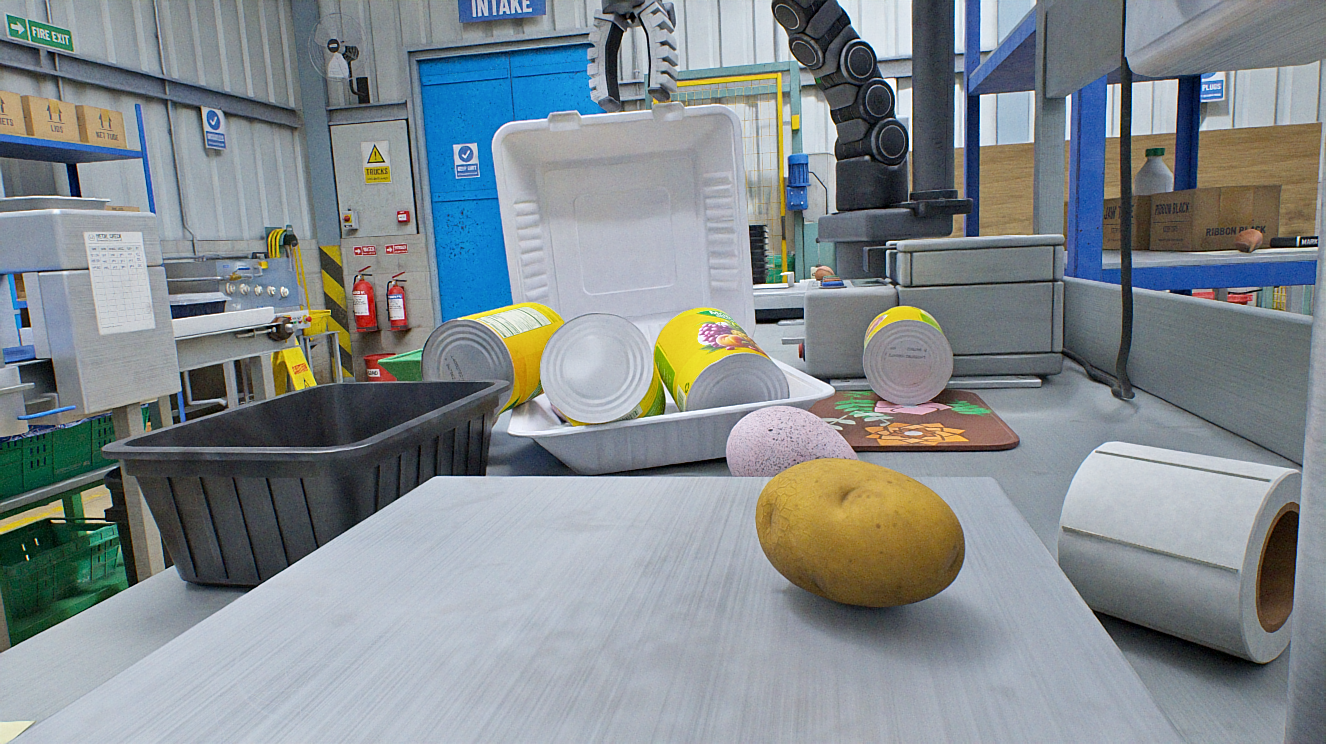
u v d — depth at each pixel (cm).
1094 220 111.4
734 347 57.6
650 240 78.1
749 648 20.0
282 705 18.5
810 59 109.9
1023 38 139.3
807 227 512.7
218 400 505.5
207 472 37.9
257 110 625.2
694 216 78.1
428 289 675.4
